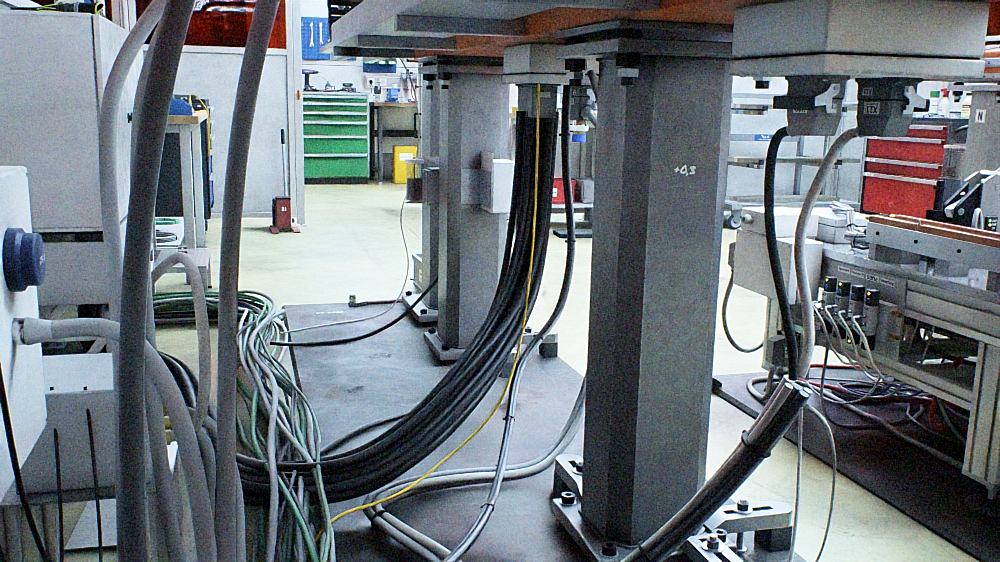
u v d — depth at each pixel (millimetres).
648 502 1845
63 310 3780
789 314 1403
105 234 1228
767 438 1463
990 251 2121
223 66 6538
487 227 3247
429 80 3322
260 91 6639
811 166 7983
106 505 2144
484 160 3146
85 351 3403
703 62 1691
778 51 1226
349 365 3267
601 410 1875
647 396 1796
